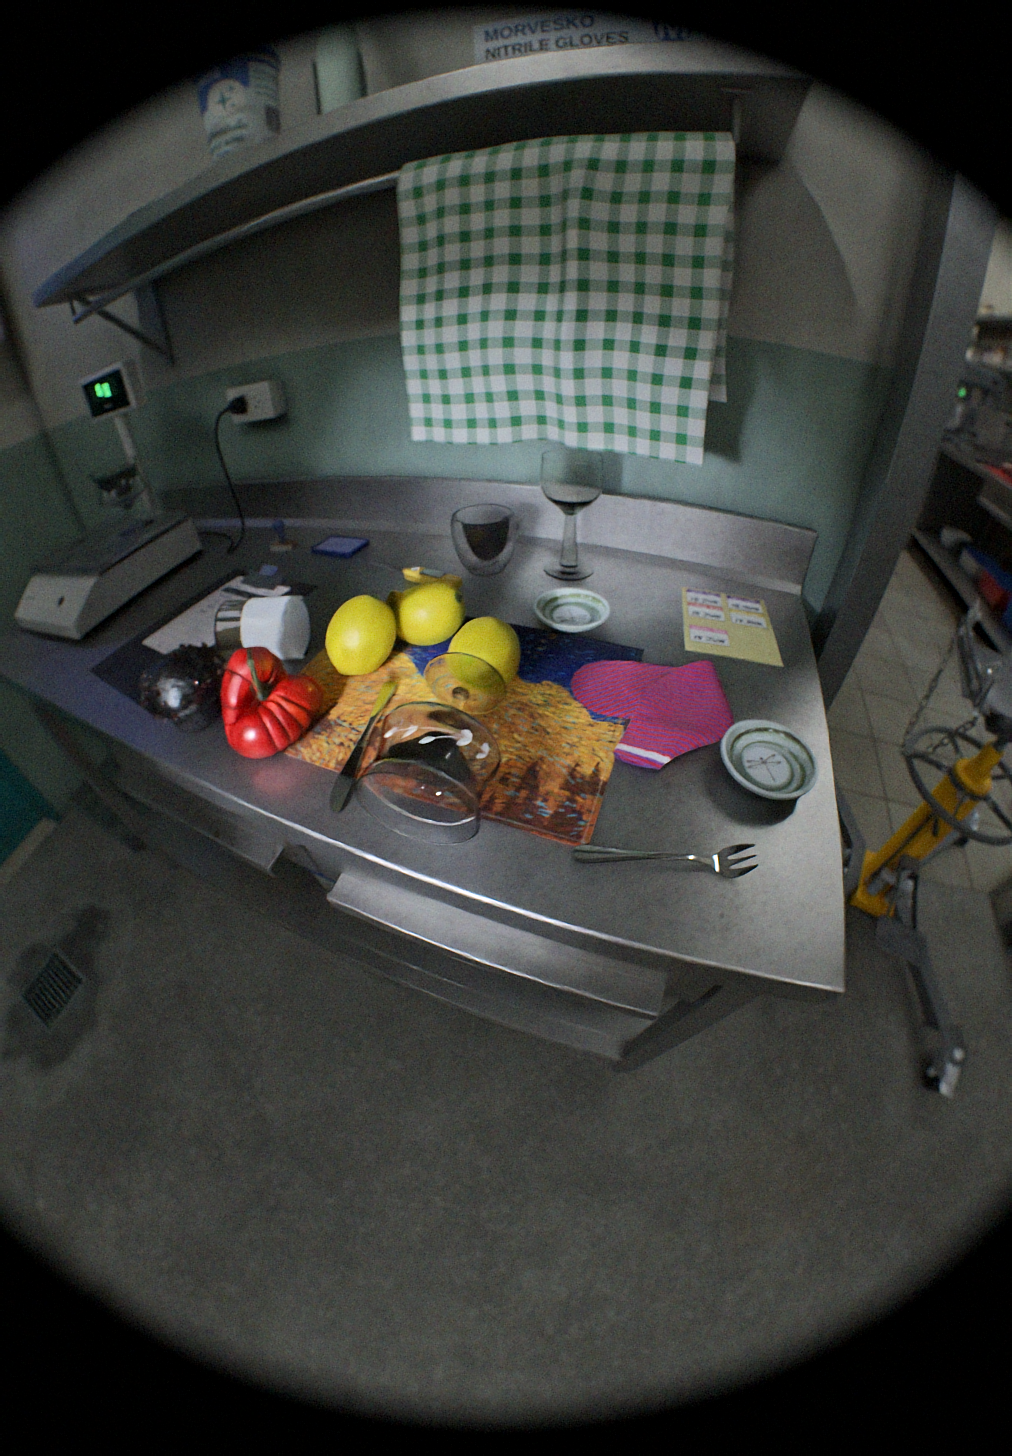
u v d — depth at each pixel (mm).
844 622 606
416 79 339
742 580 684
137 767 634
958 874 1113
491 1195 716
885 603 2261
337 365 693
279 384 740
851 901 1055
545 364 439
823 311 415
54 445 1058
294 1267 584
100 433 967
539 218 334
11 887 1188
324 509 891
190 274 616
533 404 476
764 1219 617
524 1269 602
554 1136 802
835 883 333
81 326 743
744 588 670
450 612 531
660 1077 874
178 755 468
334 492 855
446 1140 802
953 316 304
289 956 1108
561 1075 897
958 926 999
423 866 373
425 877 366
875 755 1488
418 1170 754
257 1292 534
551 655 557
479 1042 960
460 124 290
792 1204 627
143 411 878
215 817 587
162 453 952
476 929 478
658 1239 624
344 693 525
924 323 330
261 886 1043
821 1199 620
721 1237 607
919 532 2627
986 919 992
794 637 577
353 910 498
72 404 923
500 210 330
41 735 1297
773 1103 792
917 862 907
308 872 1073
